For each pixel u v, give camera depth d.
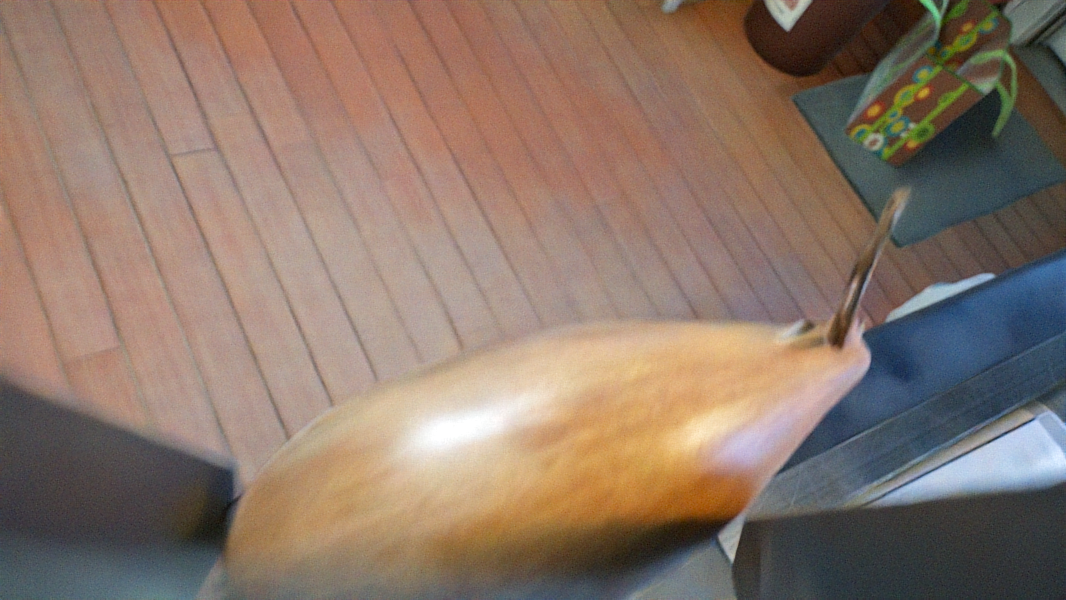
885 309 1.878
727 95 2.036
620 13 2.039
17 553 0.068
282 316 1.392
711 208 1.844
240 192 1.471
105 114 1.454
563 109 1.830
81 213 1.359
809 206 1.952
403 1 1.813
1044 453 0.630
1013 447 0.633
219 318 1.355
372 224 1.531
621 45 1.989
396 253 1.520
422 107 1.697
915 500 0.081
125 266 1.344
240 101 1.557
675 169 1.861
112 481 0.083
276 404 1.321
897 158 2.079
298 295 1.418
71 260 1.320
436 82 1.741
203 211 1.431
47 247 1.317
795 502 0.459
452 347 1.470
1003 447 0.634
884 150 2.082
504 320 1.532
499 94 1.786
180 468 0.101
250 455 1.273
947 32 2.158
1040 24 2.500
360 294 1.457
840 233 1.944
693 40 2.087
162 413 1.260
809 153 2.038
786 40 2.065
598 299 1.626
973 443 0.639
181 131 1.488
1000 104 2.393
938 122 1.966
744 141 1.980
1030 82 2.510
